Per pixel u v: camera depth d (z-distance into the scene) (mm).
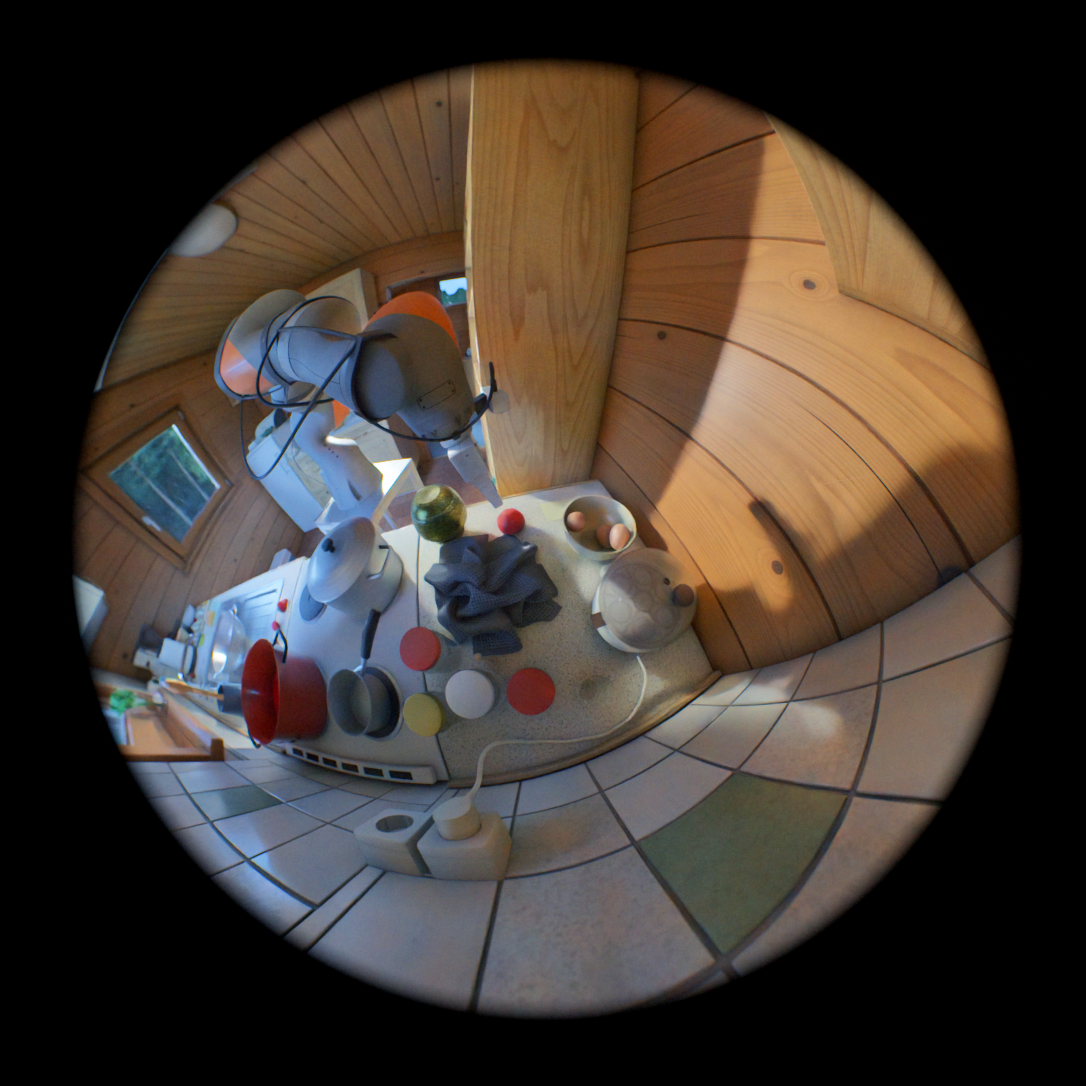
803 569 136
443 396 196
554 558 451
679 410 278
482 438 2536
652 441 368
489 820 72
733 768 65
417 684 281
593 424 519
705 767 88
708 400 218
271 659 161
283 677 128
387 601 349
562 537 485
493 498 368
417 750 205
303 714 129
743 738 91
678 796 70
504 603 345
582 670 318
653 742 189
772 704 101
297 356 75
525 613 368
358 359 99
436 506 372
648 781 111
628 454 456
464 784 171
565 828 74
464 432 265
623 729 252
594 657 331
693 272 101
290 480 1024
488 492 349
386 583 340
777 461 151
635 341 291
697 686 277
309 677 191
